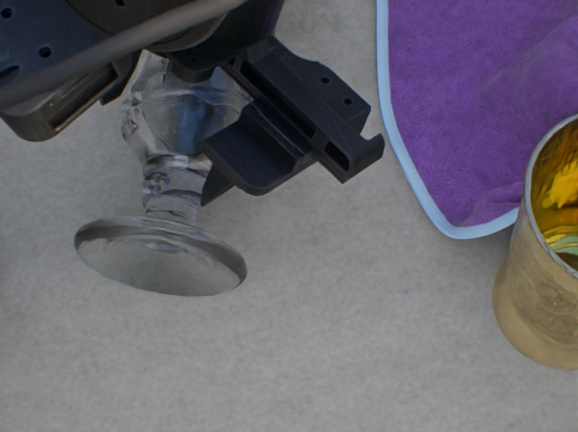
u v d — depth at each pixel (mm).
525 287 486
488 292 552
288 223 565
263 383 536
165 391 534
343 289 553
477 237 563
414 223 565
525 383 536
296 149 452
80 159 578
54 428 528
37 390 534
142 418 530
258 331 545
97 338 544
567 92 526
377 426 529
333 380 537
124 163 577
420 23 602
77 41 389
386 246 561
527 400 533
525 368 539
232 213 567
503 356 541
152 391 534
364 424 529
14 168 576
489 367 539
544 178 494
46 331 545
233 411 531
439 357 541
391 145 581
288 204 569
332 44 602
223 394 534
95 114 587
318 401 533
